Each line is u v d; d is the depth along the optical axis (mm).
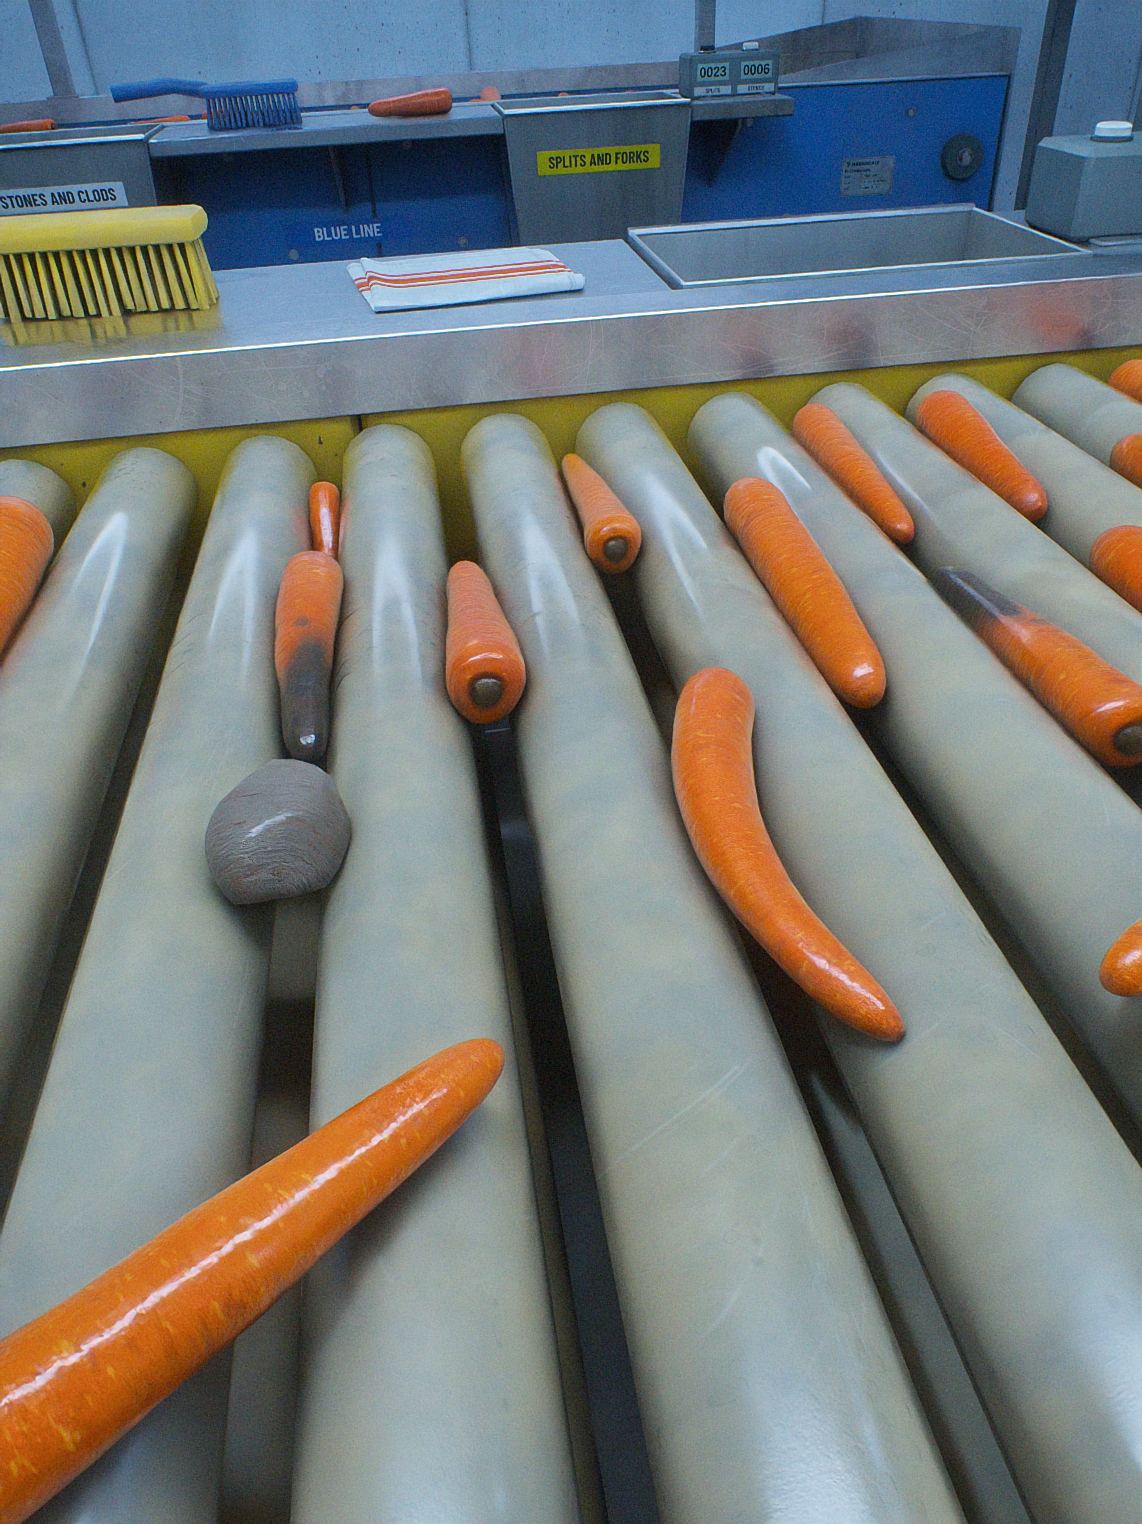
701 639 471
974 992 296
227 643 472
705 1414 219
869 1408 215
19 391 653
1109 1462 209
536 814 394
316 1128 286
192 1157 274
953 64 1959
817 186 2001
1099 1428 214
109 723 466
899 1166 281
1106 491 566
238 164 1838
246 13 3331
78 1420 195
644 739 408
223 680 447
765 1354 222
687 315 689
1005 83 1950
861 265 921
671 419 728
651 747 406
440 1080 256
